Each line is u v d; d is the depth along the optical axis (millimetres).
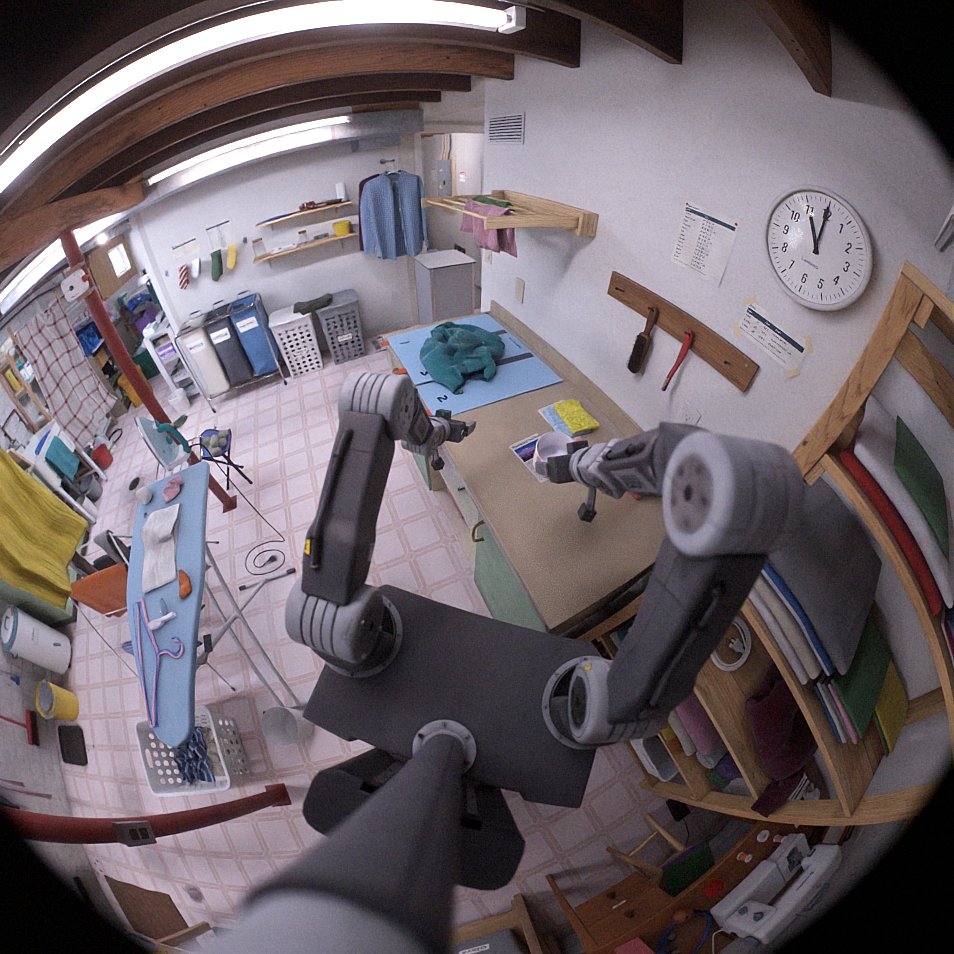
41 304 1395
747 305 570
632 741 1019
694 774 666
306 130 1289
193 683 609
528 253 1295
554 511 958
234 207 1843
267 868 641
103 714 922
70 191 441
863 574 320
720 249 569
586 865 736
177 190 1208
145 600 721
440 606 504
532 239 1228
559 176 922
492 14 226
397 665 443
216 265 2037
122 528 1825
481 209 914
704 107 364
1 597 672
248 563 1749
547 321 1377
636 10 199
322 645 346
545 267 1236
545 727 380
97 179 513
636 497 965
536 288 1352
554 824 912
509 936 410
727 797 506
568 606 777
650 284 824
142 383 1177
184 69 221
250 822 808
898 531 178
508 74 762
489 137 1105
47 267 805
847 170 170
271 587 1664
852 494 246
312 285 2691
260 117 949
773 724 434
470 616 493
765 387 604
